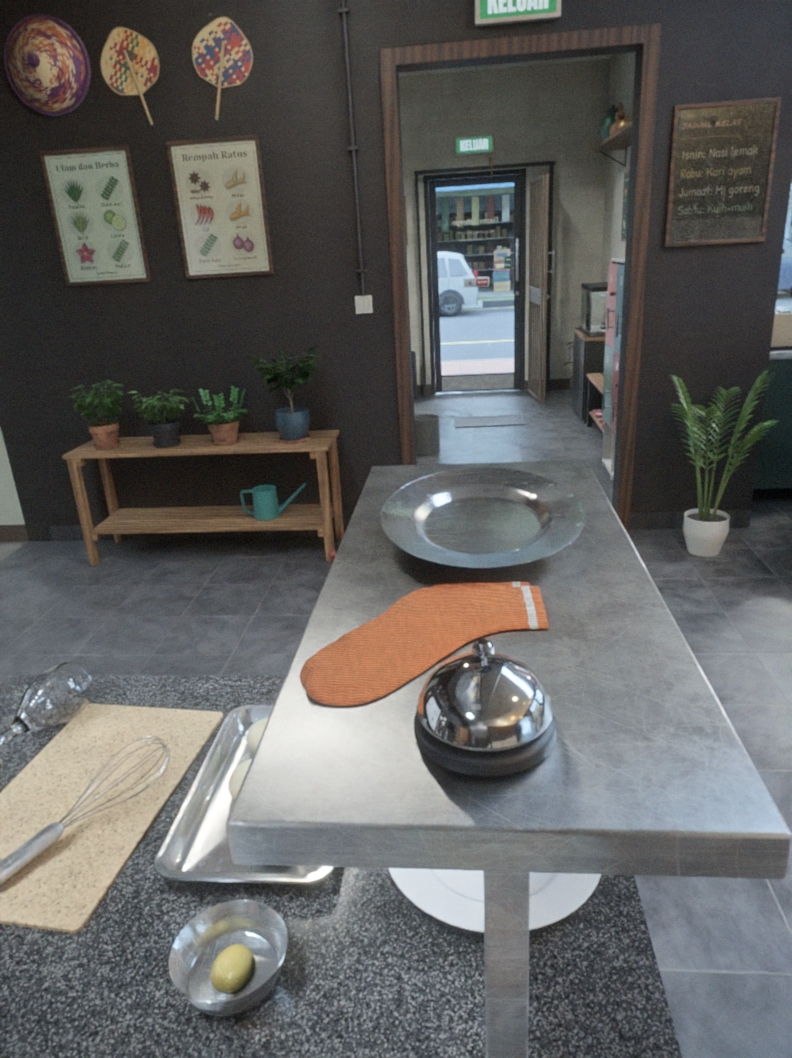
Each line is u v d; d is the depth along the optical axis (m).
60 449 4.266
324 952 0.732
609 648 0.542
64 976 0.724
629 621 0.578
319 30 3.394
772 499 4.437
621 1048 0.630
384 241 3.698
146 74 3.517
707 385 3.807
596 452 5.599
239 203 3.691
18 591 3.819
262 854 0.404
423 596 0.625
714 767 0.417
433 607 0.606
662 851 0.378
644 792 0.402
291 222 3.705
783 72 3.289
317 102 3.501
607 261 7.163
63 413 4.185
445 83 7.019
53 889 0.820
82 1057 0.649
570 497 0.804
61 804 0.949
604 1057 0.624
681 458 3.956
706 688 0.488
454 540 0.750
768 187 3.443
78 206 3.767
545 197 7.294
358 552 0.739
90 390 4.121
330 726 0.473
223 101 3.536
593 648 0.543
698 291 3.648
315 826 0.394
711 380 3.796
